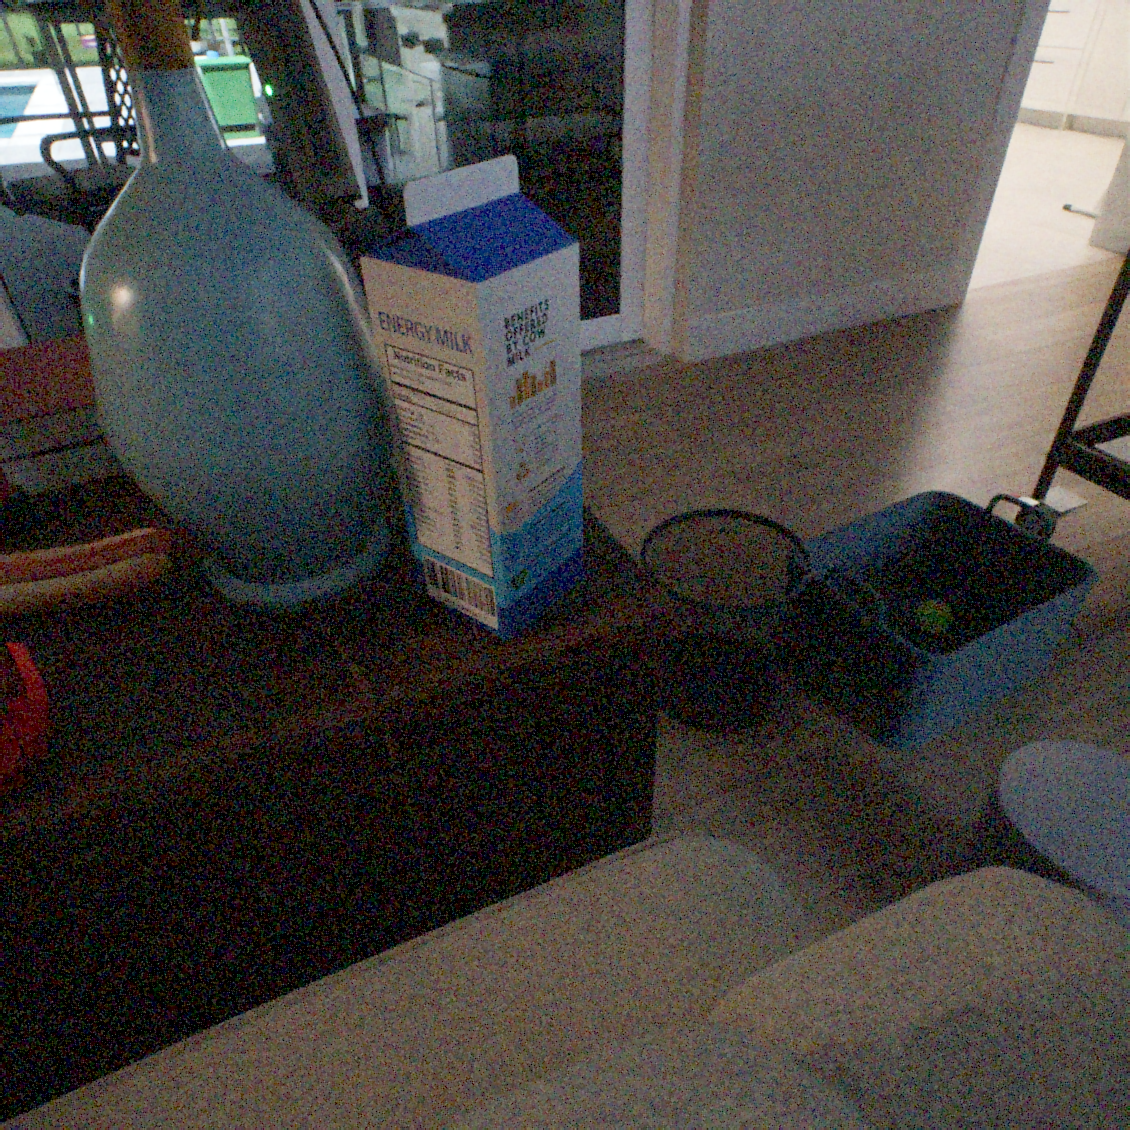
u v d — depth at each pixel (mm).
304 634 523
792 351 2592
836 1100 135
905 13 2228
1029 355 2510
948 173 2582
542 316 423
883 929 246
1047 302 2869
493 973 395
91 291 421
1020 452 2037
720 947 405
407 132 3934
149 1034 555
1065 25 5139
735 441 2124
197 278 406
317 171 650
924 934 239
